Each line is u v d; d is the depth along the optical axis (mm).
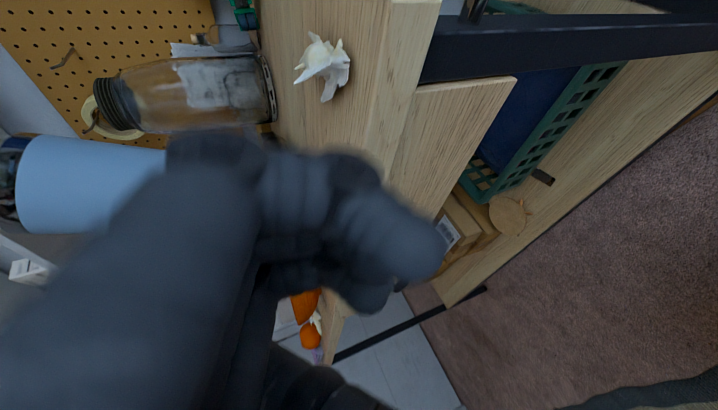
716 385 660
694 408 708
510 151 660
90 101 512
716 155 578
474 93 187
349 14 136
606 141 542
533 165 668
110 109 352
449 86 174
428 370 1898
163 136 660
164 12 493
